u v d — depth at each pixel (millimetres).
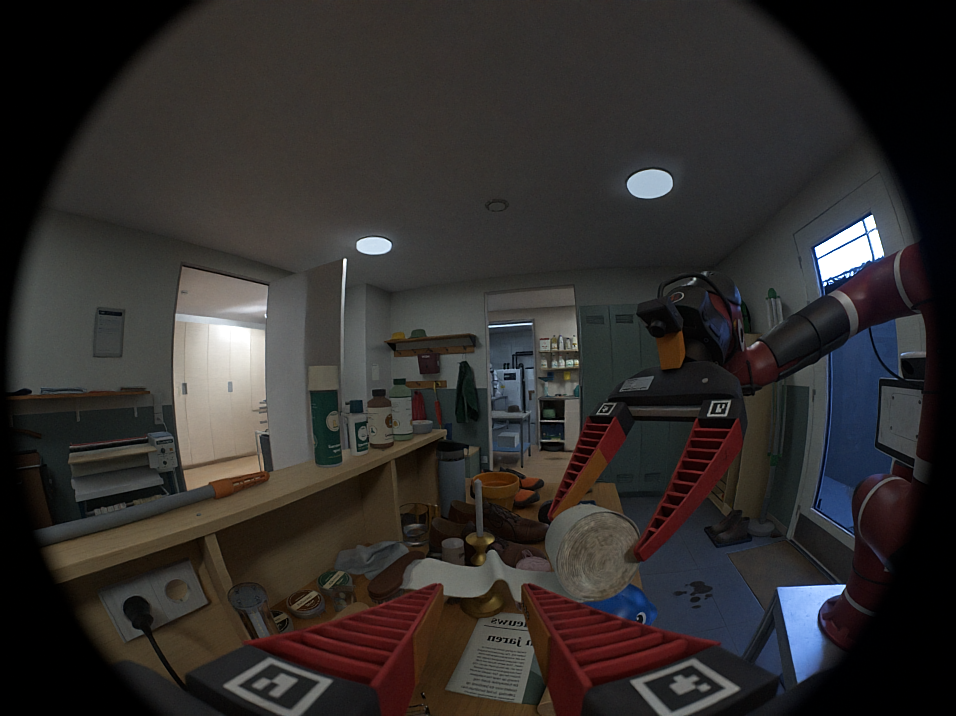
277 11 328
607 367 2828
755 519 1597
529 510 917
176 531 206
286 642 50
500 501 829
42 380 526
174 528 209
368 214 1948
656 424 2662
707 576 1262
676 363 253
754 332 2043
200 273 2289
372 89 837
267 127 879
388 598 469
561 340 5210
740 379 333
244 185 1253
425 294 3926
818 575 721
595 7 418
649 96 792
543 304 5180
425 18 513
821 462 1043
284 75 621
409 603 110
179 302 2961
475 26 563
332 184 1503
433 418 3896
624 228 2182
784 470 1477
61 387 661
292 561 471
